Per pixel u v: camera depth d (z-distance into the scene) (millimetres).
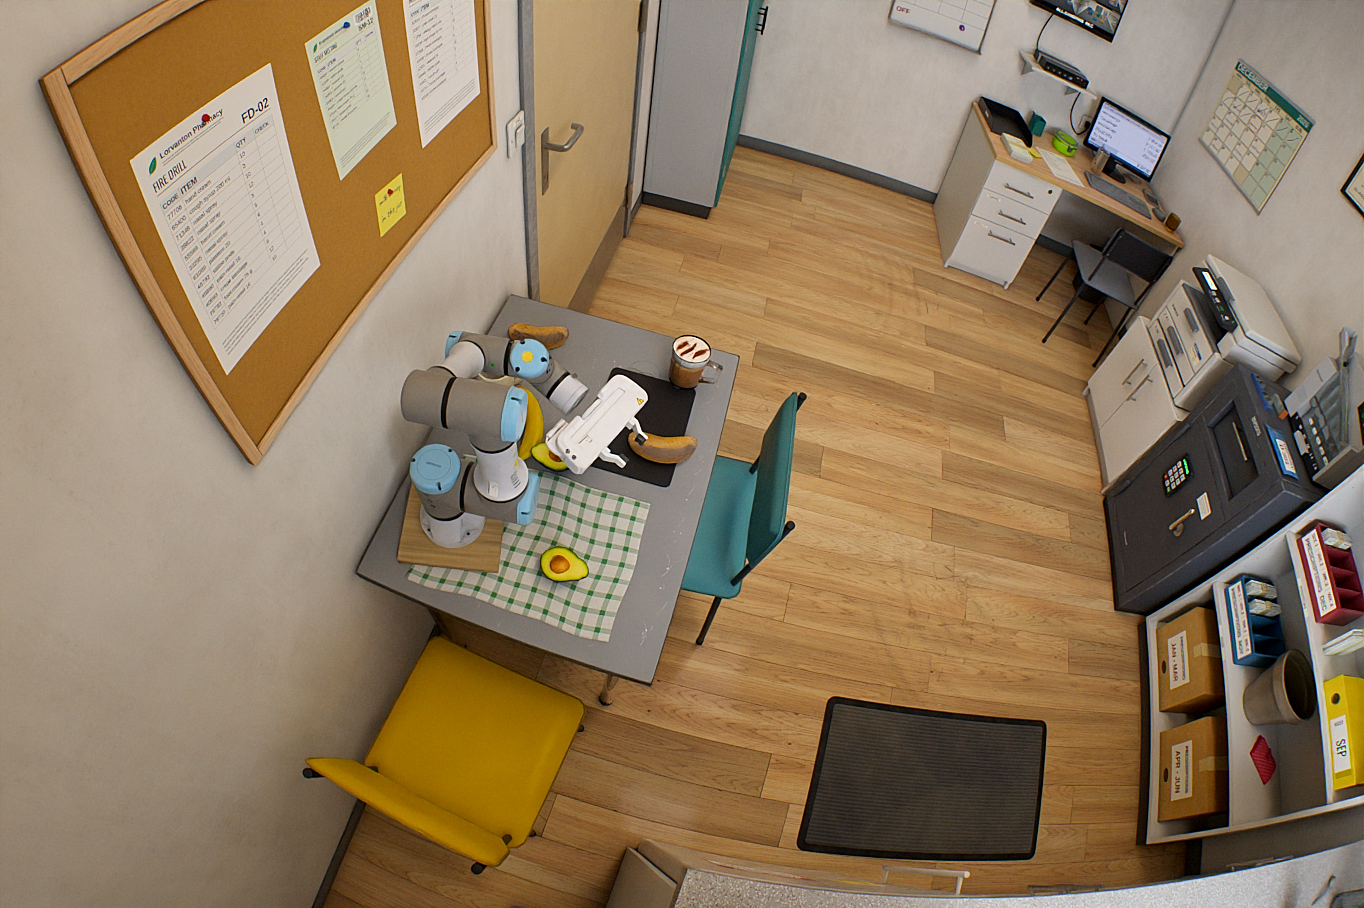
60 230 374
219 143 527
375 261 916
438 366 898
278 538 833
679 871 770
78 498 446
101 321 447
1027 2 2221
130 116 403
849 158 3332
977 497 2064
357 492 1061
